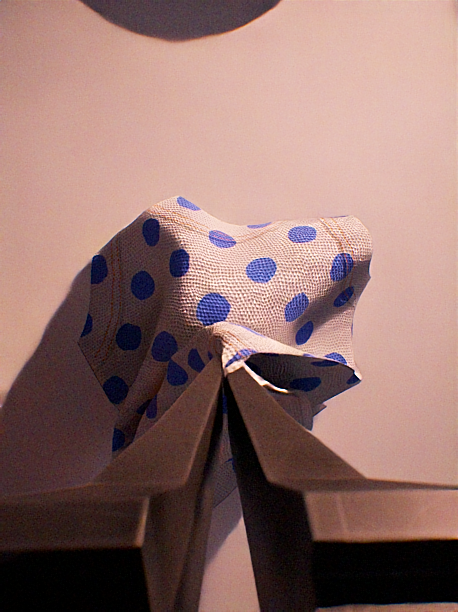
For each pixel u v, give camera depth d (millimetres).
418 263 265
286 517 60
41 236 254
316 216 261
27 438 259
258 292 211
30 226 254
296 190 260
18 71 249
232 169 257
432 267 266
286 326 223
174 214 236
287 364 187
